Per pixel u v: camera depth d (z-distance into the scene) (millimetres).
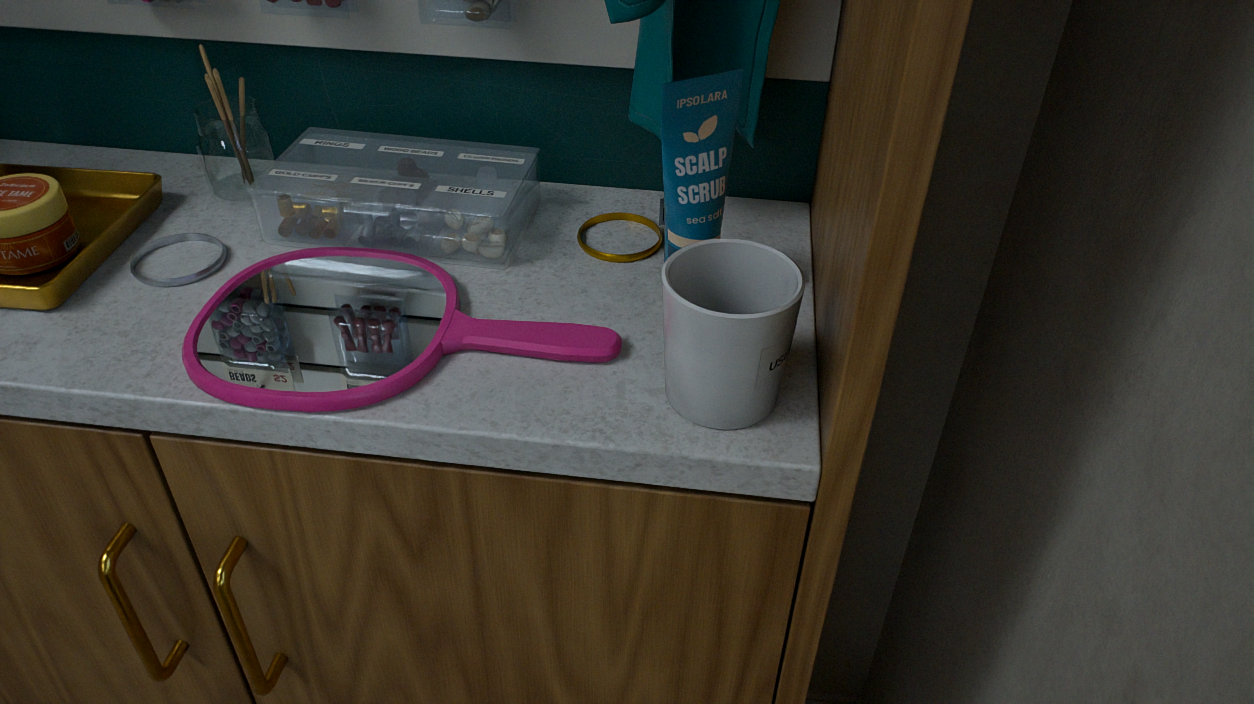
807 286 706
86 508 670
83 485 655
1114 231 591
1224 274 457
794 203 805
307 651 746
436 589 675
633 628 673
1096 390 596
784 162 789
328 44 767
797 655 667
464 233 757
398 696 770
